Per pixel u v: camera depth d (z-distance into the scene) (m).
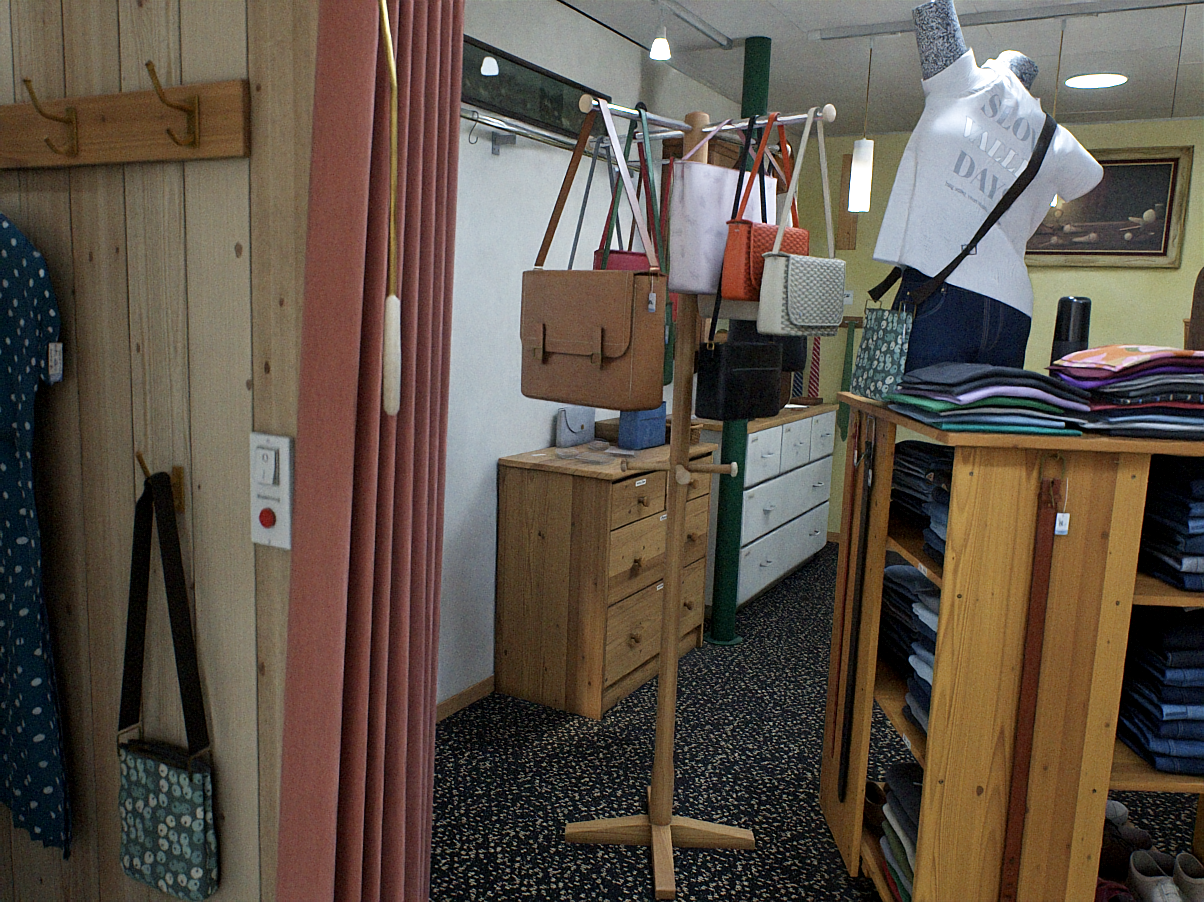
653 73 4.068
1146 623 1.950
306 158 1.192
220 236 1.281
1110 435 1.764
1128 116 4.881
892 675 2.353
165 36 1.289
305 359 1.115
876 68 4.139
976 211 2.076
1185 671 1.862
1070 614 1.785
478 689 3.406
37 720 1.538
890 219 2.138
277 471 1.259
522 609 3.385
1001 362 2.158
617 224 2.577
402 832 1.258
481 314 3.195
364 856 1.245
